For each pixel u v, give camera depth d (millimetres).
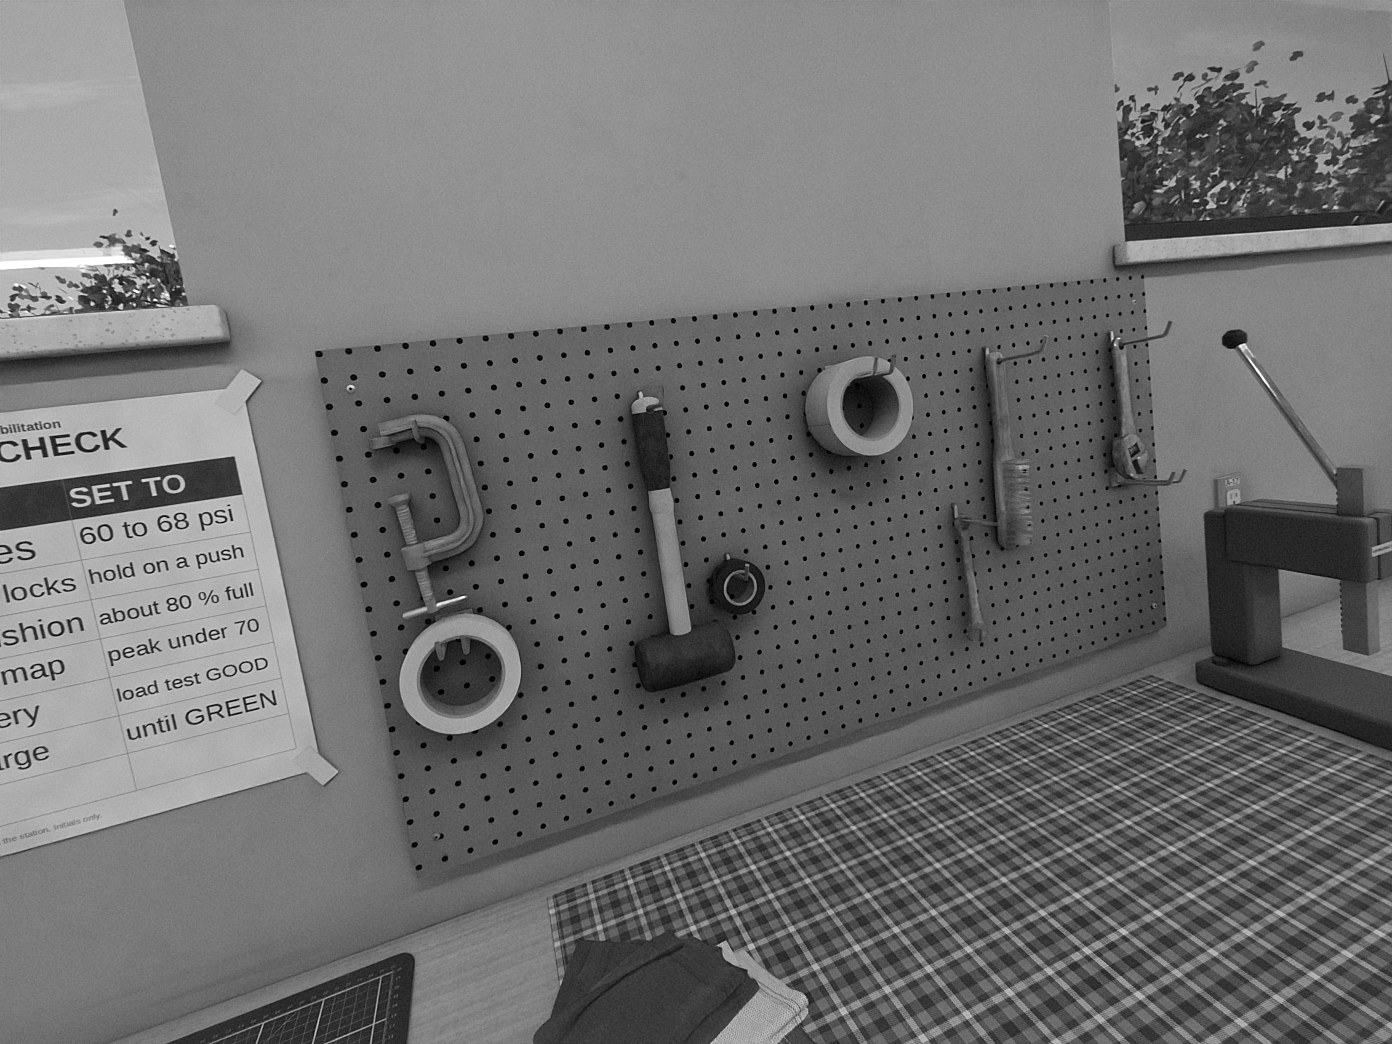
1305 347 1046
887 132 771
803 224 741
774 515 721
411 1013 547
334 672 606
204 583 566
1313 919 518
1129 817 657
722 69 700
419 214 610
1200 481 981
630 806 683
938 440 789
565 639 651
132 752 555
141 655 554
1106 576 893
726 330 691
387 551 593
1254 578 841
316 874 610
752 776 756
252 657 581
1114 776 723
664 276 690
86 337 513
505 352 618
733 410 698
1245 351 885
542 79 640
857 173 761
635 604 674
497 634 595
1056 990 489
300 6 570
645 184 679
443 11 607
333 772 607
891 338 759
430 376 598
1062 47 851
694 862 679
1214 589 880
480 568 621
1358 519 723
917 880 614
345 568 604
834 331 734
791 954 552
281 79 568
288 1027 547
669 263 692
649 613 679
